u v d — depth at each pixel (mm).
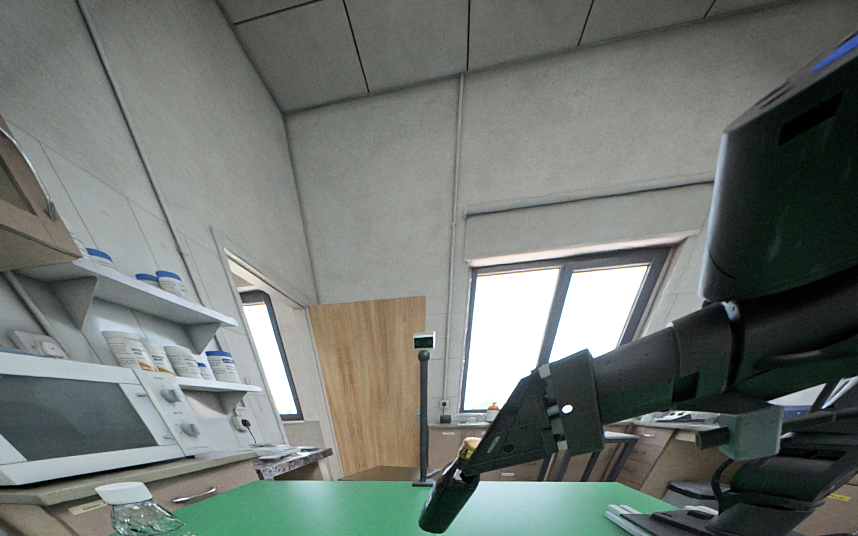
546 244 1920
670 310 2057
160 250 1113
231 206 1422
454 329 2325
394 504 596
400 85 1595
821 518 1009
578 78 1510
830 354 112
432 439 2433
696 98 1498
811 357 115
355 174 1850
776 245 95
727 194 95
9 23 718
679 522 375
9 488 516
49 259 674
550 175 1736
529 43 1427
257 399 1721
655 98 1516
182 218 1187
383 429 2759
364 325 2208
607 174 1702
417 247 2035
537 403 166
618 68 1475
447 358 2458
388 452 2918
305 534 459
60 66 811
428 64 1501
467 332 2410
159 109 1069
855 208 83
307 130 1760
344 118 1709
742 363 127
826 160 78
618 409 162
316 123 1737
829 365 117
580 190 1757
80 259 732
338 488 735
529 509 544
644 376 145
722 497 326
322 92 1619
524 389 181
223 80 1321
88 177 888
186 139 1176
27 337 770
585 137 1628
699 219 1753
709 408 151
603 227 1832
